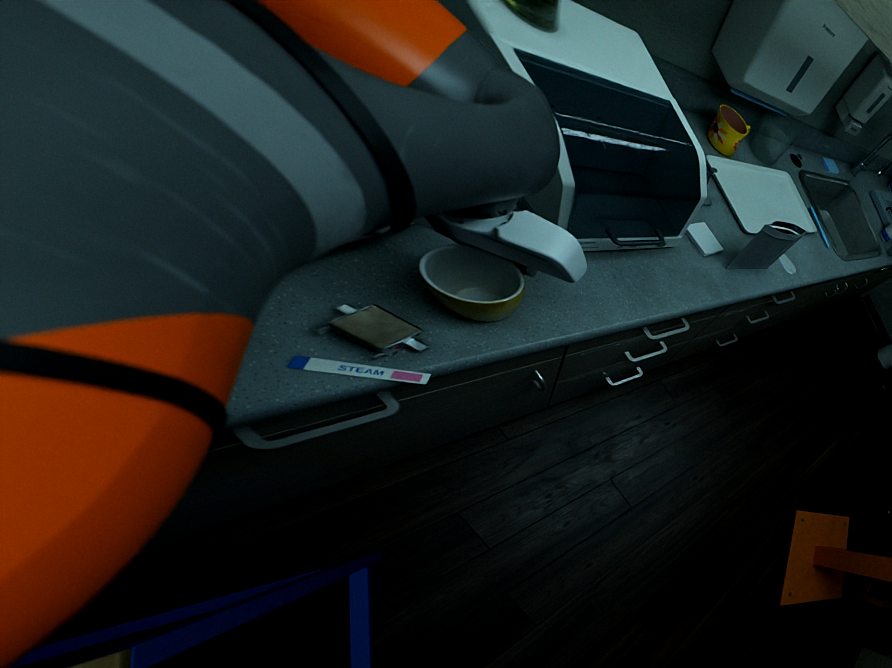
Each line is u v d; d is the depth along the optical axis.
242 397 0.320
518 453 1.021
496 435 0.995
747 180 0.980
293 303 0.354
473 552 0.902
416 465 0.868
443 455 0.907
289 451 0.474
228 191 0.125
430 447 0.815
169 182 0.112
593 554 1.093
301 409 0.350
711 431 1.530
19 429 0.080
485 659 0.869
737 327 1.344
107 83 0.106
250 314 0.131
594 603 1.062
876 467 2.462
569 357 0.680
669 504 1.310
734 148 0.925
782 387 1.948
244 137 0.131
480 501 0.936
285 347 0.344
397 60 0.210
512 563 0.951
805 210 1.166
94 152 0.101
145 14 0.117
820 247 1.199
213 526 0.608
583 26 0.451
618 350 0.809
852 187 1.553
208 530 0.655
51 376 0.085
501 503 0.966
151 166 0.109
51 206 0.092
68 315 0.090
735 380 1.707
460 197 0.228
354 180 0.168
